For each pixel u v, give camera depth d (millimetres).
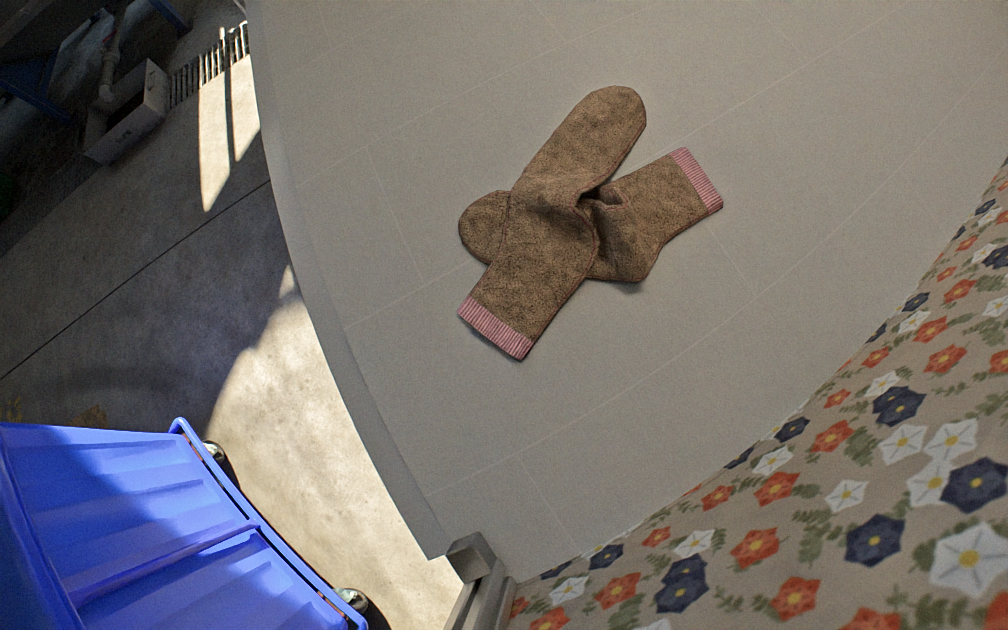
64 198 1399
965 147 378
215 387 1065
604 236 340
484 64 434
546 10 463
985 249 256
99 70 1748
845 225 350
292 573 717
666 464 280
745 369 306
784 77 418
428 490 275
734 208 362
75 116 1596
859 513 135
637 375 310
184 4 1885
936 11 471
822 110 401
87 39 1915
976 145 378
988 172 363
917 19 462
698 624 126
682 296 334
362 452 1007
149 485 608
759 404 294
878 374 241
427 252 356
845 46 437
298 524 900
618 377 310
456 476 280
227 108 1520
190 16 1825
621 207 316
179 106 1551
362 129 409
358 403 306
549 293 330
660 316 328
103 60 1396
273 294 1199
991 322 178
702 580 158
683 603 146
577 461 284
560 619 176
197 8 1848
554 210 331
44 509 352
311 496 941
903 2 475
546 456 287
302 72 446
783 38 441
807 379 298
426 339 326
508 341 317
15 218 1359
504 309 327
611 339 323
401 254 356
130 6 1987
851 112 399
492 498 273
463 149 395
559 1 468
